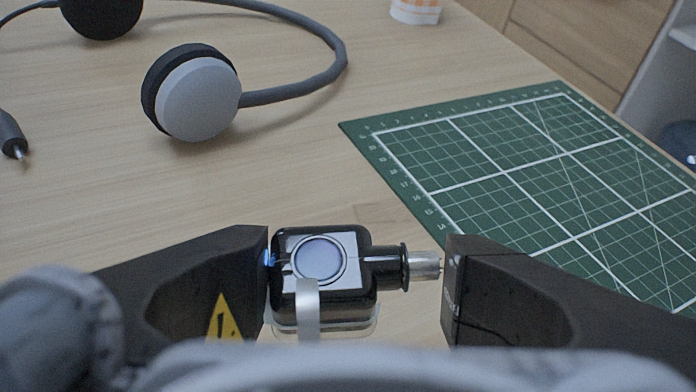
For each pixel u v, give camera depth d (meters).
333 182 0.256
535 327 0.102
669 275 0.242
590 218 0.263
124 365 0.066
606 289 0.102
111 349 0.062
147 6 0.358
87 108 0.268
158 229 0.217
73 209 0.218
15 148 0.228
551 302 0.097
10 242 0.201
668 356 0.074
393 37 0.382
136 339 0.073
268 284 0.139
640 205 0.278
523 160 0.291
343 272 0.134
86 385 0.063
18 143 0.231
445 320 0.137
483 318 0.119
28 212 0.213
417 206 0.249
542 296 0.100
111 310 0.063
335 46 0.343
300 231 0.141
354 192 0.253
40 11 0.332
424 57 0.366
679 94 1.411
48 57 0.296
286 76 0.320
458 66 0.365
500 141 0.301
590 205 0.271
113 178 0.235
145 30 0.334
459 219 0.247
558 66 1.405
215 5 0.375
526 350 0.105
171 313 0.100
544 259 0.237
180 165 0.248
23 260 0.196
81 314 0.061
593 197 0.276
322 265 0.135
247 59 0.327
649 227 0.266
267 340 0.188
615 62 1.264
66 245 0.204
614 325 0.085
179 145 0.258
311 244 0.139
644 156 0.314
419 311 0.208
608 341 0.079
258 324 0.131
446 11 0.433
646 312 0.091
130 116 0.268
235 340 0.122
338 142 0.280
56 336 0.056
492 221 0.250
